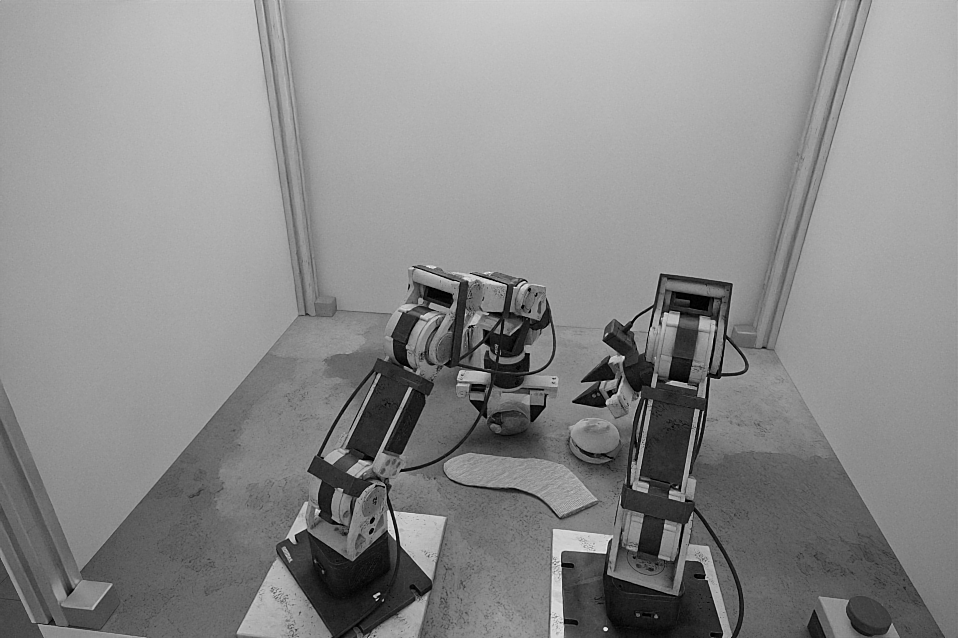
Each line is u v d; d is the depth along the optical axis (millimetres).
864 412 932
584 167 1225
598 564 787
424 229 1332
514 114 1197
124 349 846
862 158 994
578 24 1111
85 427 785
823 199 1124
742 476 962
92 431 797
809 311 1148
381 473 718
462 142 1235
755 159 1175
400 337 730
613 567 694
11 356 669
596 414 1100
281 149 1252
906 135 875
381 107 1225
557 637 707
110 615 739
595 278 1331
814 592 777
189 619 736
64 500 759
